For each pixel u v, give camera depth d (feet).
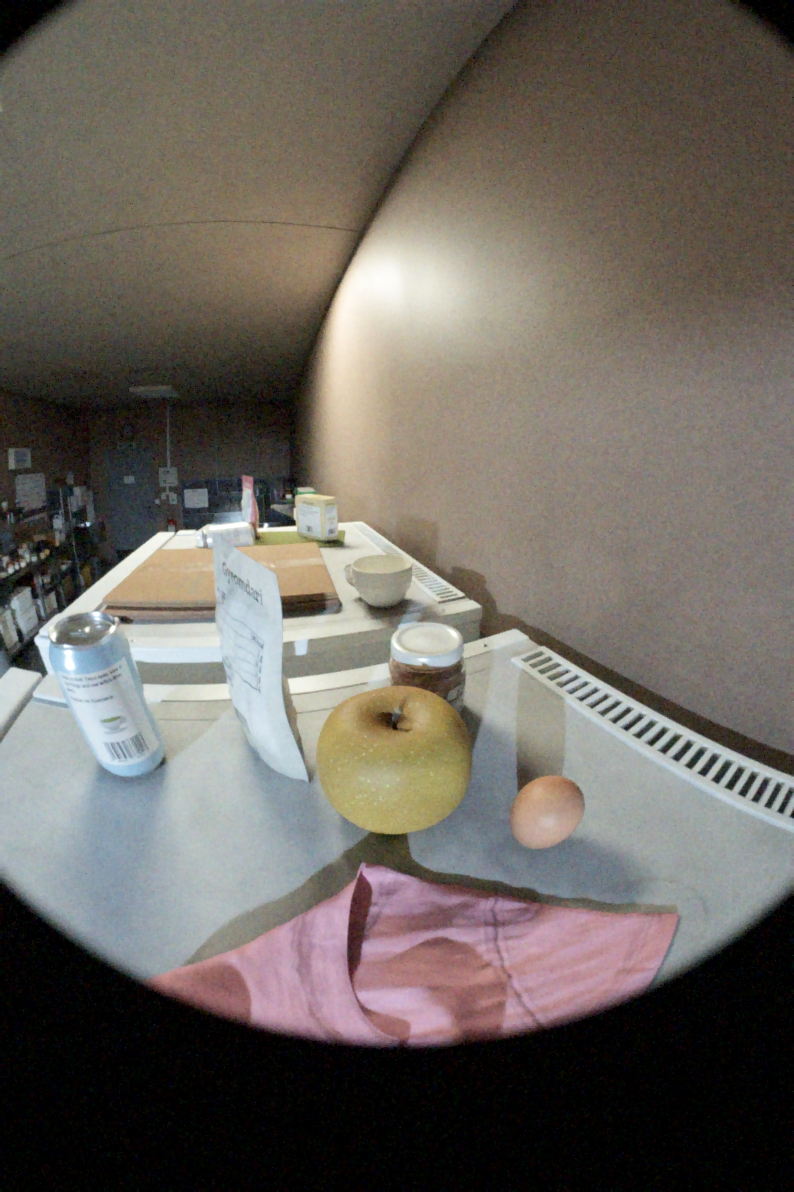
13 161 0.855
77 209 2.129
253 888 0.276
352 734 0.514
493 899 0.273
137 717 0.510
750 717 0.475
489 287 1.668
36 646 6.688
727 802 0.284
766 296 0.495
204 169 2.381
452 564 2.172
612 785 0.498
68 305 4.183
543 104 1.007
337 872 0.354
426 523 2.525
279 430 20.105
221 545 0.788
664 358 0.848
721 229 0.557
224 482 19.001
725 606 0.654
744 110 0.266
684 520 0.812
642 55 0.440
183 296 5.236
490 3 0.799
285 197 3.157
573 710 0.811
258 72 1.369
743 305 0.569
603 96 0.713
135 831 0.306
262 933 0.171
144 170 2.069
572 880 0.278
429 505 2.469
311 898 0.281
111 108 1.103
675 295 0.769
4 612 5.479
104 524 16.197
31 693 0.565
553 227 1.187
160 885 0.198
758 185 0.382
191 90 1.331
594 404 1.134
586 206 1.002
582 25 0.548
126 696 0.500
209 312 6.182
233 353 9.321
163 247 3.584
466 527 2.007
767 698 0.446
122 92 1.001
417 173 2.371
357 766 0.459
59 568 10.104
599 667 1.069
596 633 1.106
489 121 1.400
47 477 11.143
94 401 13.394
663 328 0.833
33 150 0.940
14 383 7.313
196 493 18.366
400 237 2.793
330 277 5.369
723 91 0.282
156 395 13.463
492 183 1.506
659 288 0.816
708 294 0.664
